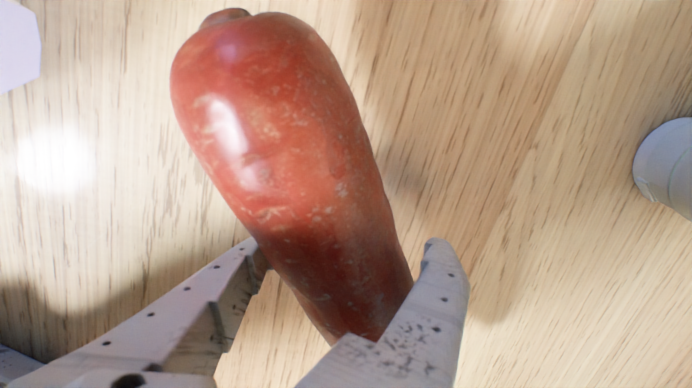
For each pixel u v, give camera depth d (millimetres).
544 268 172
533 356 195
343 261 84
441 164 149
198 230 158
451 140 145
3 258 160
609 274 175
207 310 82
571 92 139
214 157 74
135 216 154
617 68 136
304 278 87
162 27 126
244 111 68
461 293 85
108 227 156
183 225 157
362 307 93
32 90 132
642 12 128
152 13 124
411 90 137
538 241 166
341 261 84
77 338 180
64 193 149
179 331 74
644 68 136
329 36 129
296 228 79
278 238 82
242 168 73
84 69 130
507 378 201
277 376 194
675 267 175
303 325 181
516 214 160
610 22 129
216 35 68
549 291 177
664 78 138
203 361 80
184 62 70
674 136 135
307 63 71
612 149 149
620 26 130
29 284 166
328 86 74
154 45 128
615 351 196
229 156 72
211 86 67
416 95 138
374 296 93
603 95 140
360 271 88
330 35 129
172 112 137
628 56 134
